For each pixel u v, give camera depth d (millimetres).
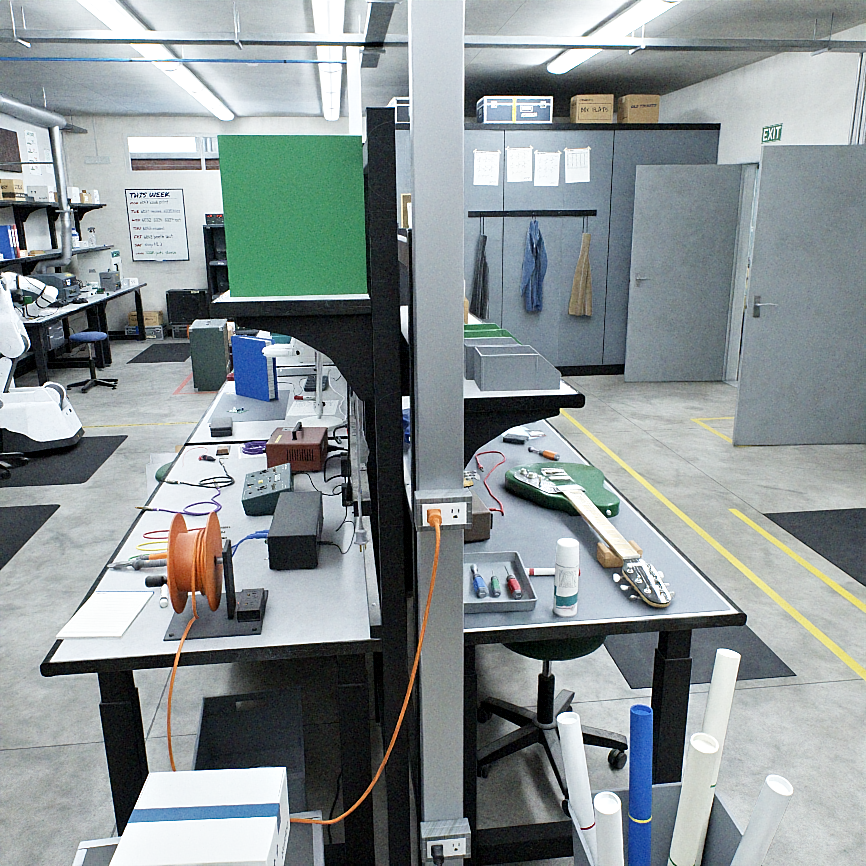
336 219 1489
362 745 1839
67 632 1680
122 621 1723
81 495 4771
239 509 2388
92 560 3870
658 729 1930
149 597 1833
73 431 5662
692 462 5261
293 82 7664
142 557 2003
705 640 3083
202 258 10739
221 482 2569
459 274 1407
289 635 1671
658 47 5158
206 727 2377
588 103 7387
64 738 2554
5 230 7012
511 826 2021
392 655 1670
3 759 2458
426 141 1339
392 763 1744
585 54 6055
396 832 1796
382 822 2187
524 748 2481
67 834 2157
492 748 2336
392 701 1701
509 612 1753
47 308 7648
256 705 2714
